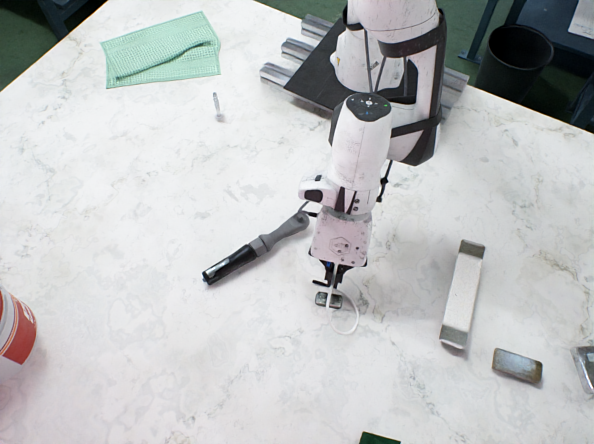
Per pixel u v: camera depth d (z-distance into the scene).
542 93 2.432
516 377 0.912
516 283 1.002
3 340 0.841
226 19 1.391
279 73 1.243
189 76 1.281
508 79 2.120
